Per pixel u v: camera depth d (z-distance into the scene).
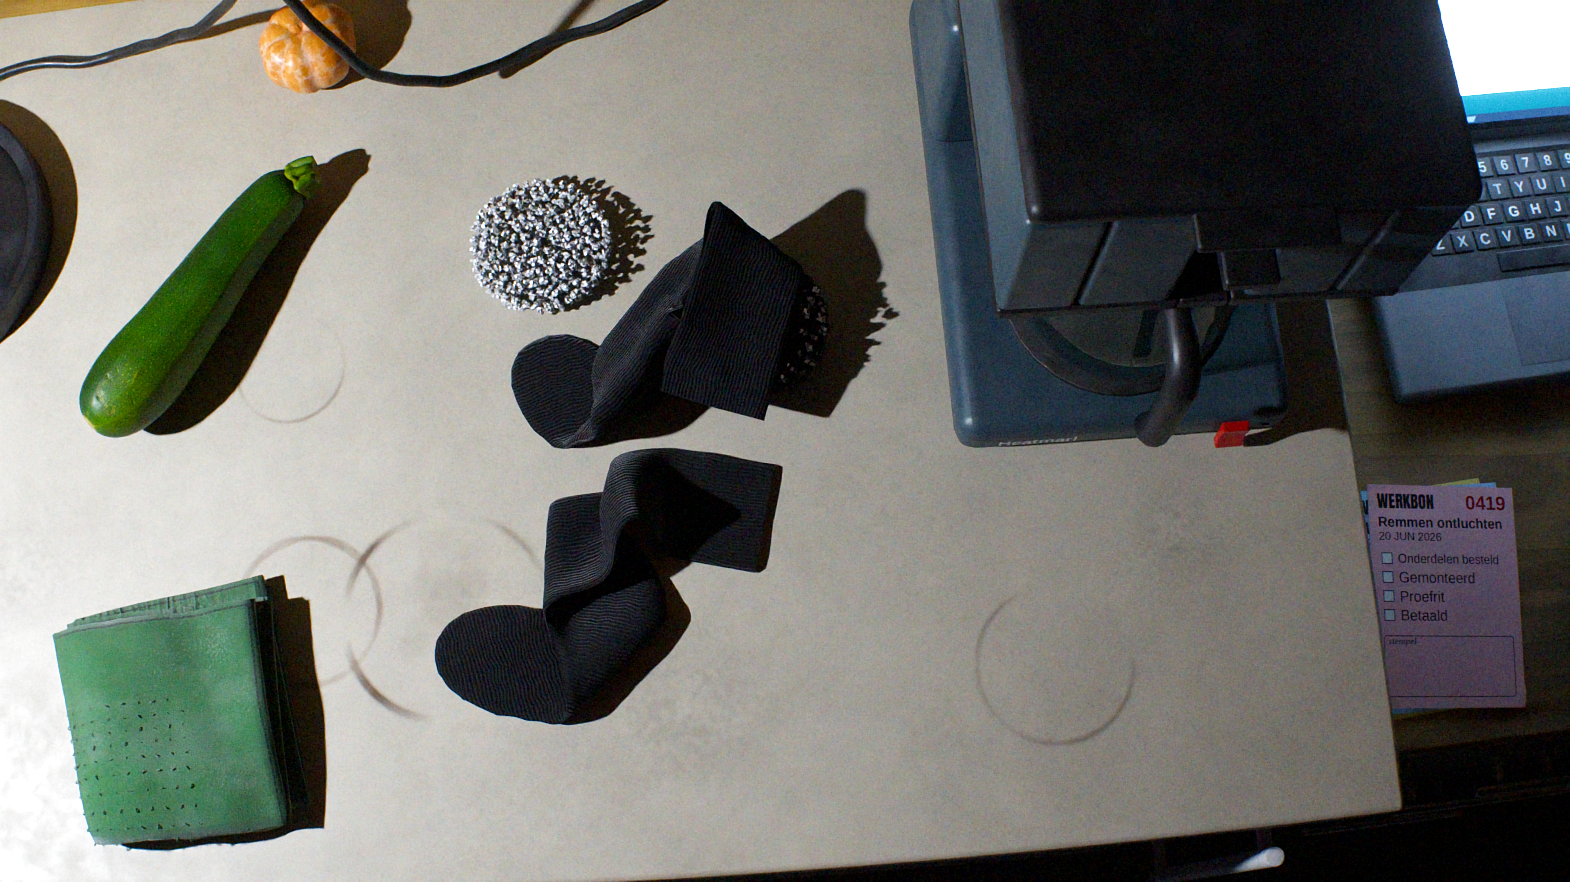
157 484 0.953
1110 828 0.896
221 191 1.006
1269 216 0.652
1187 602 0.931
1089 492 0.950
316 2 1.004
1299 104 0.661
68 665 0.900
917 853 0.893
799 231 0.996
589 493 0.947
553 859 0.893
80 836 0.895
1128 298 0.744
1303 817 0.897
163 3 1.046
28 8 1.035
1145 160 0.653
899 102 1.020
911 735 0.912
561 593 0.912
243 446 0.960
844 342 0.976
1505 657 1.058
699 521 0.942
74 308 0.985
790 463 0.956
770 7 1.039
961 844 0.895
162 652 0.897
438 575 0.938
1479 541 1.080
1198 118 0.659
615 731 0.913
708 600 0.933
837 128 1.015
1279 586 0.934
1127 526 0.944
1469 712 1.050
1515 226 1.131
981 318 0.937
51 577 0.938
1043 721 0.913
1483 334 1.108
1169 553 0.939
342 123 1.018
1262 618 0.928
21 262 0.975
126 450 0.959
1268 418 0.930
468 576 0.938
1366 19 0.672
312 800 0.902
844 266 0.989
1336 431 0.959
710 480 0.948
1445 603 1.069
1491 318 1.111
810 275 0.988
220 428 0.963
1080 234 0.671
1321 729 0.910
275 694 0.902
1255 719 0.912
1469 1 1.035
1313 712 0.913
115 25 1.042
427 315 0.982
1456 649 1.060
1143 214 0.651
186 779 0.875
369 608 0.933
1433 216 0.673
